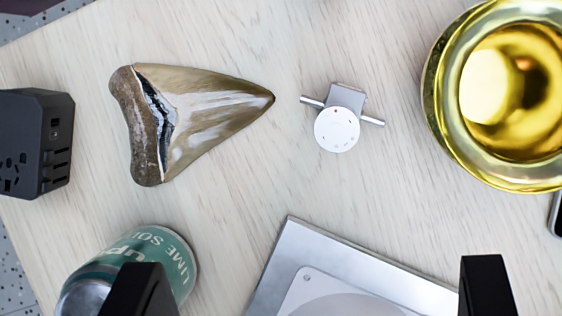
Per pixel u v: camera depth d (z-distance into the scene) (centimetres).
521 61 37.4
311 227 40.2
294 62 39.6
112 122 41.8
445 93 29.0
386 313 37.5
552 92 36.3
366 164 40.0
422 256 40.5
